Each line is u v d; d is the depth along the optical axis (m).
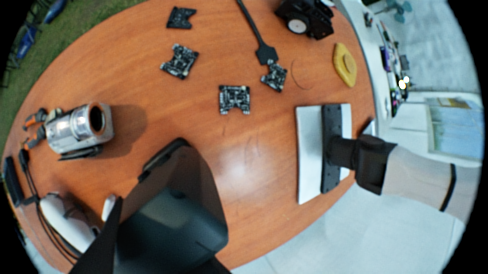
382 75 0.427
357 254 0.166
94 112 0.109
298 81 0.242
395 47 0.658
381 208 0.232
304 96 0.249
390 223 0.172
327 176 0.266
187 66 0.176
